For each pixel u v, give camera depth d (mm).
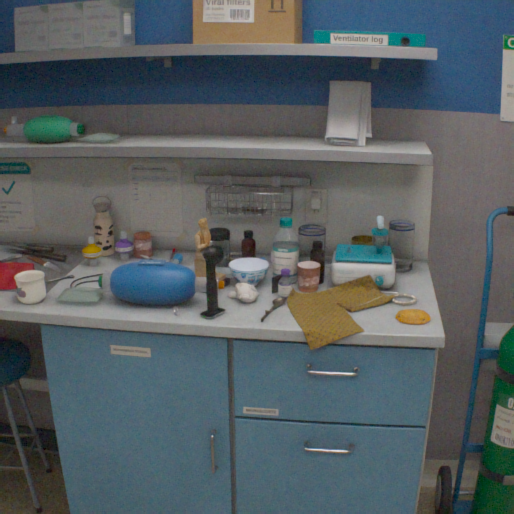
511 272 2315
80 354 1970
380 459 1938
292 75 2221
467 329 2401
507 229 2271
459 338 2416
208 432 1988
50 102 2362
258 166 2325
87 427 2049
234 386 1928
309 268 2107
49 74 2331
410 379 1847
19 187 2471
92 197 2443
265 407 1935
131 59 2277
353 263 2064
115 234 2473
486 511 2153
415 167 2250
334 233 2358
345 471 1966
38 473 2642
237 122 2295
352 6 2124
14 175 2459
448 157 2229
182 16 2209
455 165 2233
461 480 2575
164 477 2065
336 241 2366
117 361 1958
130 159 2378
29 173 2448
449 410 2508
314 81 2217
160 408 1986
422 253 2335
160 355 1931
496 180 2227
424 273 2219
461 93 2158
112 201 2436
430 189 2264
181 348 1915
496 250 2299
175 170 2368
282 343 1867
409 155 1976
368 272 2054
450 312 2391
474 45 2104
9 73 2349
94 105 2344
